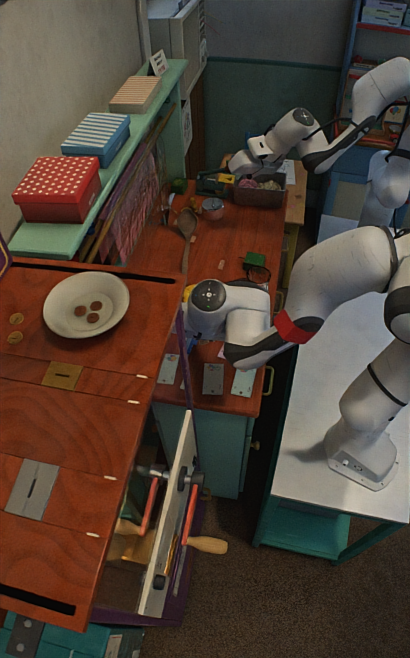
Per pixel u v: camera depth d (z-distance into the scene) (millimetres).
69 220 829
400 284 602
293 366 2120
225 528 1834
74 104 1101
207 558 1763
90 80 1158
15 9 763
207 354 1259
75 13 988
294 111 1160
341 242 650
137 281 685
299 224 2175
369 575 1698
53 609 421
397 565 1714
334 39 2102
